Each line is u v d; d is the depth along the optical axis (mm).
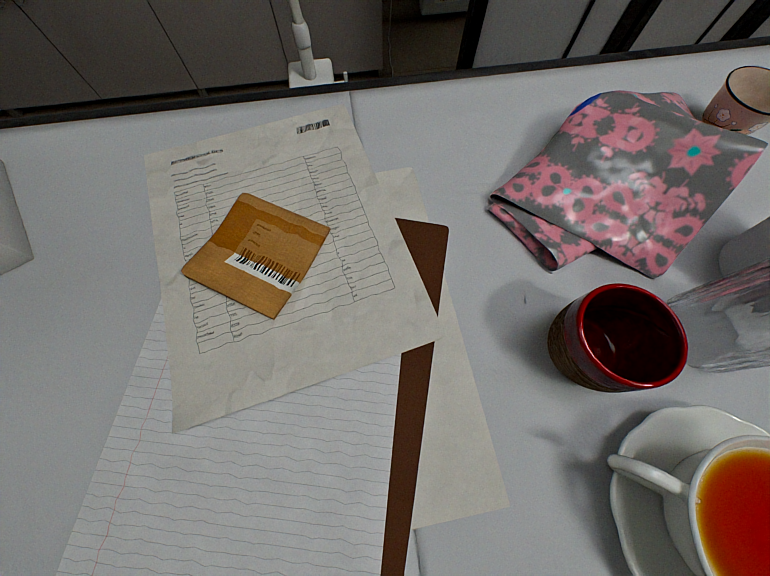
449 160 340
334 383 259
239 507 229
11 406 257
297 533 224
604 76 384
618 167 284
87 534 225
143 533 225
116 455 243
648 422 232
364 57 1492
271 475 237
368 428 247
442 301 285
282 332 273
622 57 405
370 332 273
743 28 1001
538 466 239
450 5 1667
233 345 270
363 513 228
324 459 240
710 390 257
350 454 241
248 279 284
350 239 306
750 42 414
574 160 294
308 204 320
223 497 231
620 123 290
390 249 301
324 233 299
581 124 300
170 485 235
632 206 281
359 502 230
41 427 251
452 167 337
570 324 224
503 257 300
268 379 259
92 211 321
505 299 285
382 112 366
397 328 274
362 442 244
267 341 271
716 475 192
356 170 335
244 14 1275
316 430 247
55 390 261
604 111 298
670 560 213
